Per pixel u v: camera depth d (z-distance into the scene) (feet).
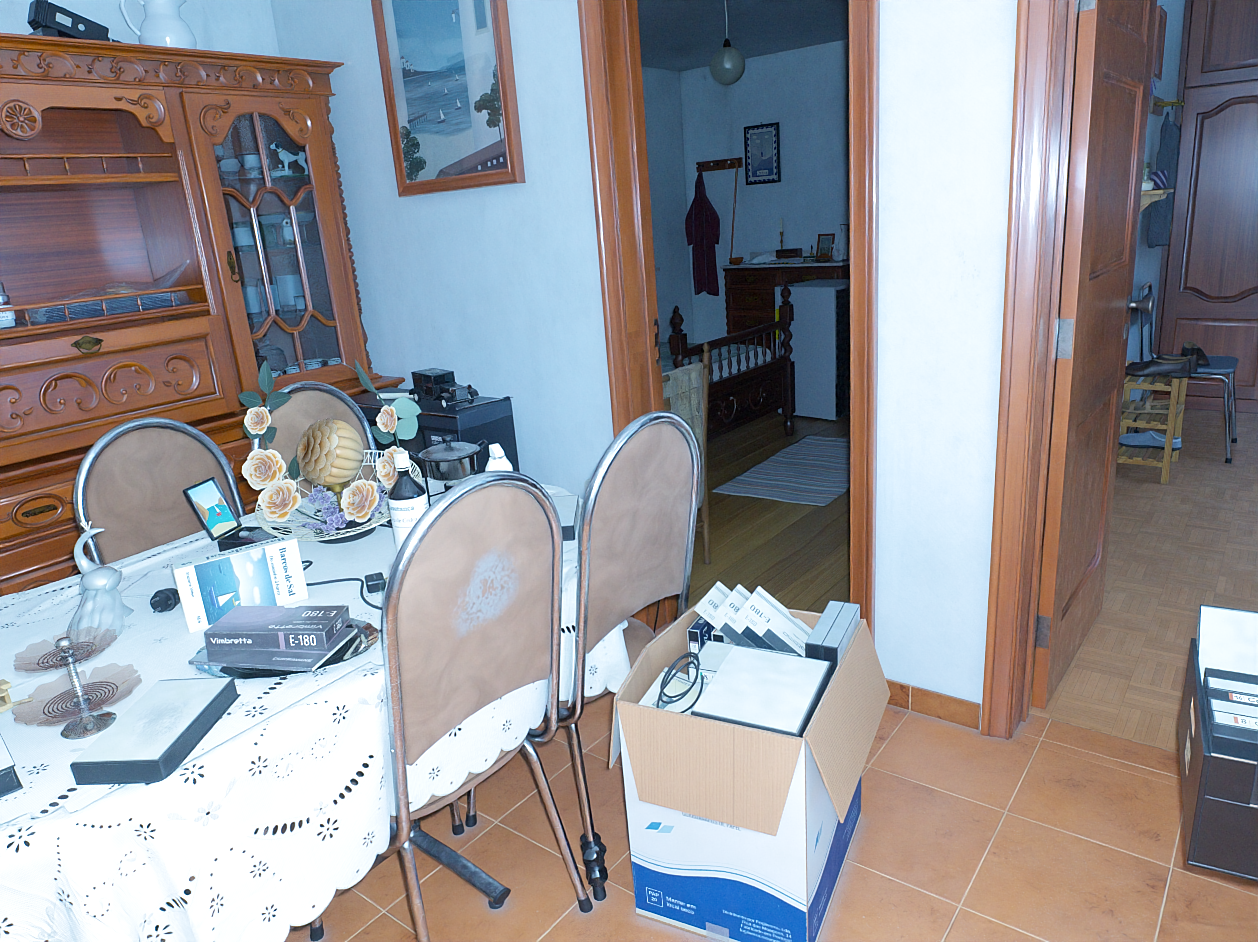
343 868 4.092
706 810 5.054
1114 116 6.788
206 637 4.311
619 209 8.221
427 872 6.252
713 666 5.609
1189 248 16.118
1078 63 6.059
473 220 9.439
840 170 21.793
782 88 22.113
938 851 6.065
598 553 5.172
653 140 23.229
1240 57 14.849
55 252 8.959
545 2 8.049
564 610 5.375
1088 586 8.443
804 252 22.877
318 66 9.718
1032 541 6.910
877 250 6.759
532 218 8.905
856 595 7.746
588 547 5.053
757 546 11.772
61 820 3.205
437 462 6.497
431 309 10.291
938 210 6.414
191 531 6.579
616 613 5.524
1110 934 5.265
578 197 8.460
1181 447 13.208
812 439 16.727
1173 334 16.665
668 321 24.820
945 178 6.319
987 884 5.736
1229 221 15.615
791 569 10.951
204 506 5.966
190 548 6.076
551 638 5.089
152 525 6.343
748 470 15.087
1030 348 6.259
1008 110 5.936
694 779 5.053
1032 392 6.347
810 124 21.931
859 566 7.634
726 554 11.584
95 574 4.875
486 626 4.541
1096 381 7.452
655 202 23.639
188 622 4.728
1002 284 6.284
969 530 6.965
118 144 9.306
